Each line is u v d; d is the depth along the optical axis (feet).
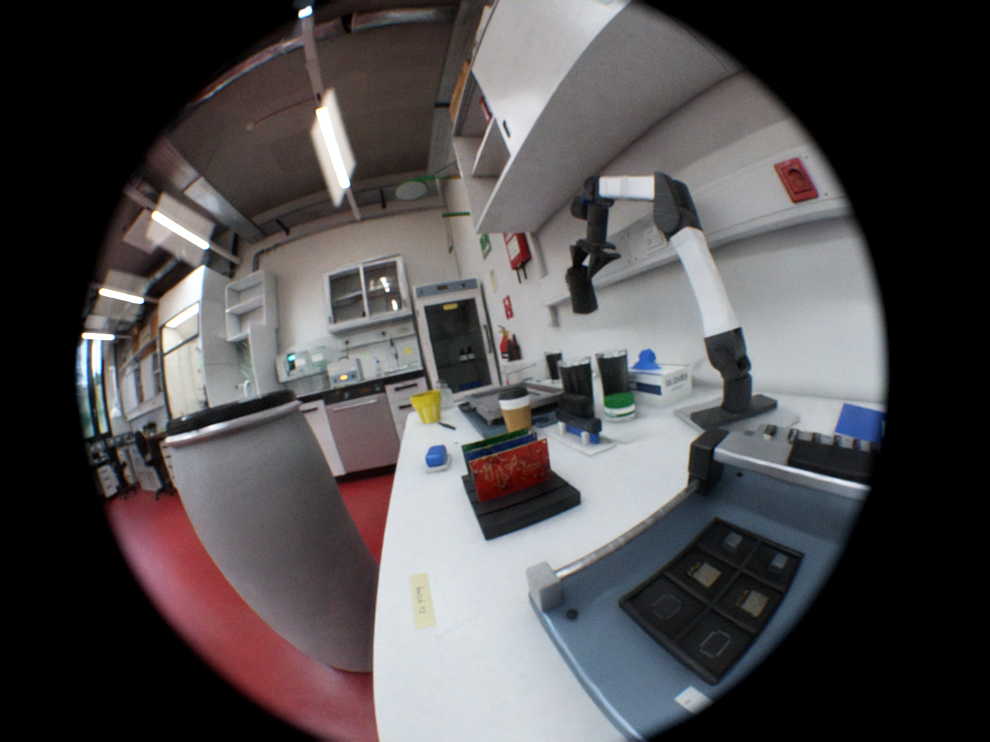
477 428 2.019
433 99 5.061
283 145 4.448
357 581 1.459
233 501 0.876
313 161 6.169
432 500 1.110
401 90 4.252
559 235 3.272
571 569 0.400
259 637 0.894
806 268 0.493
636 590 0.316
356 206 7.715
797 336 0.714
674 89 0.557
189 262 6.140
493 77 1.439
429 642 0.354
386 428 6.856
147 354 4.628
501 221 3.232
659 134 1.142
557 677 0.212
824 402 0.457
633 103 0.910
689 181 1.174
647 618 0.240
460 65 2.629
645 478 0.868
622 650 0.197
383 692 0.170
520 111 1.423
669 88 0.573
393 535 0.849
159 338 4.089
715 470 0.479
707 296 1.010
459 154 3.354
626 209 1.992
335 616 1.090
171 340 4.975
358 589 1.418
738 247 1.031
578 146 1.638
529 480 0.984
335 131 5.131
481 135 3.384
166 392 4.408
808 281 0.510
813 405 0.535
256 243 7.575
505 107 1.578
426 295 6.962
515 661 0.281
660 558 0.392
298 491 1.317
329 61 1.818
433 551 0.740
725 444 0.447
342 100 3.781
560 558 0.606
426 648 0.334
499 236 5.334
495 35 0.879
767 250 0.786
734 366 0.884
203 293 5.013
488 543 0.751
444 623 0.421
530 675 0.233
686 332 1.790
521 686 0.205
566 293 3.172
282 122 3.356
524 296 4.949
